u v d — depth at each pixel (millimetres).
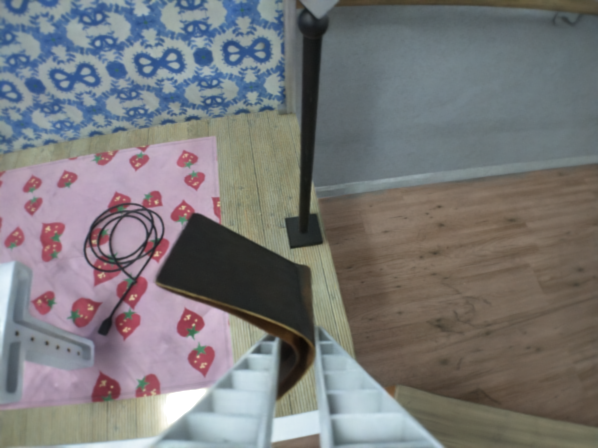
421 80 1035
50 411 450
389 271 1341
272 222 625
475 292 1297
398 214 1477
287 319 169
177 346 509
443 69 1008
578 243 1413
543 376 1127
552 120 1308
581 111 1281
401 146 1311
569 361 1150
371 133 1218
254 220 626
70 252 585
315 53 297
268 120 760
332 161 1323
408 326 1229
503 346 1187
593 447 410
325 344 177
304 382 487
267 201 648
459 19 860
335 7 790
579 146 1518
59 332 421
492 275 1334
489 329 1221
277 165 693
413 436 108
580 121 1341
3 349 312
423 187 1555
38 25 498
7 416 441
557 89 1148
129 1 507
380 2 715
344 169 1381
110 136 733
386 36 882
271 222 625
